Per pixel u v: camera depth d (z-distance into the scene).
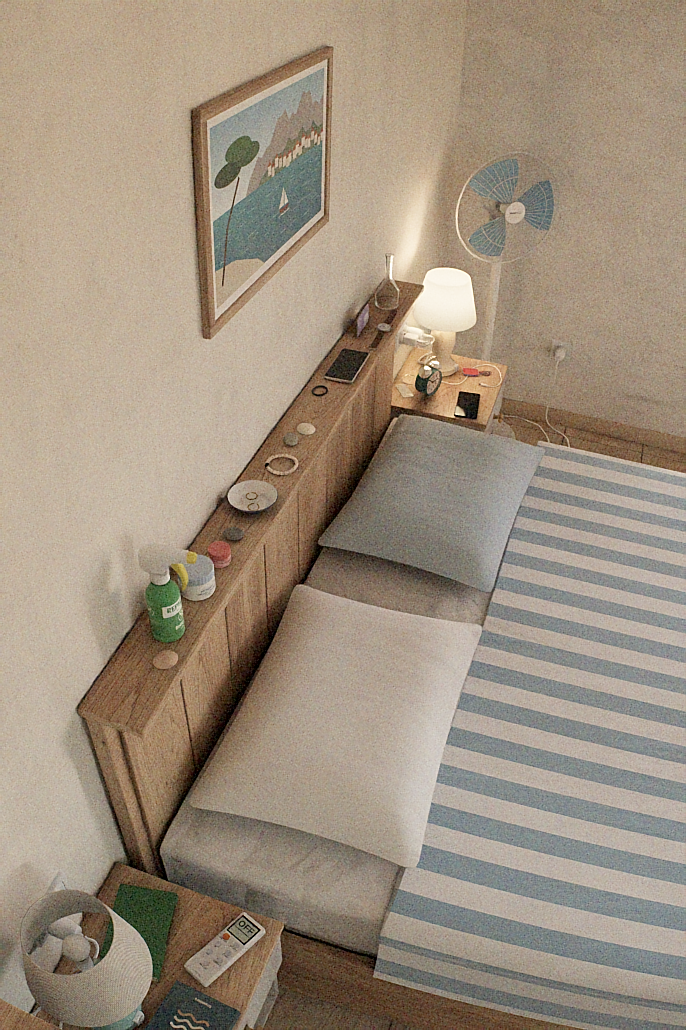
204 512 1.705
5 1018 1.034
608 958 1.457
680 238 3.084
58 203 1.025
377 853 1.586
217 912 1.548
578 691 1.961
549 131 3.013
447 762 1.810
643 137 2.908
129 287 1.243
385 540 2.226
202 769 1.794
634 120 2.882
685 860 1.617
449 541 2.191
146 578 1.520
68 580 1.265
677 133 2.854
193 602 1.548
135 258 1.238
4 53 0.840
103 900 1.550
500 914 1.537
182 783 1.740
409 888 1.580
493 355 3.643
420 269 3.041
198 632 1.493
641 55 2.729
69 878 1.442
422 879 1.596
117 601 1.431
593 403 3.619
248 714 1.768
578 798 1.740
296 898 1.587
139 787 1.531
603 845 1.652
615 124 2.915
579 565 2.288
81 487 1.246
